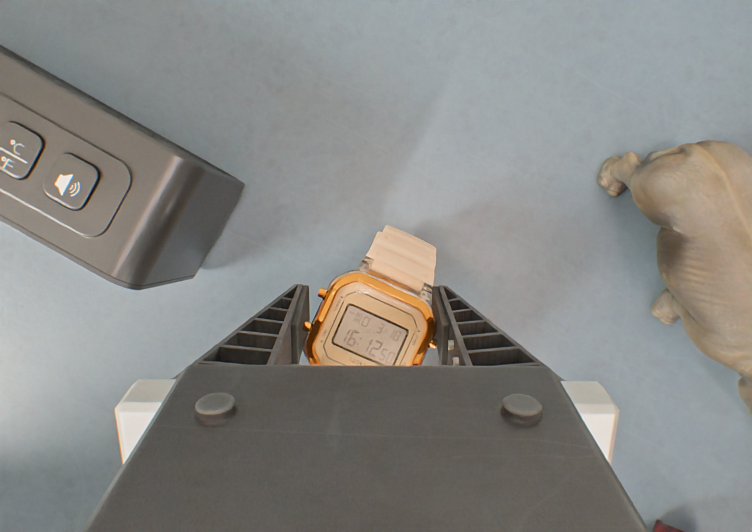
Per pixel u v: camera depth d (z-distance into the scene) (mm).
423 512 71
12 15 233
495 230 239
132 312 239
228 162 237
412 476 77
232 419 88
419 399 95
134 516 69
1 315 238
